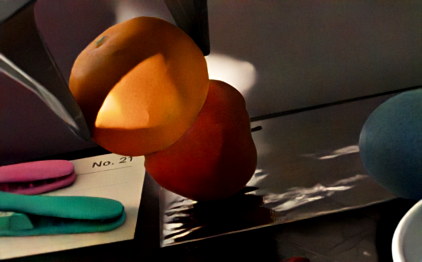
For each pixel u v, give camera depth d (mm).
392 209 569
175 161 577
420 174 536
